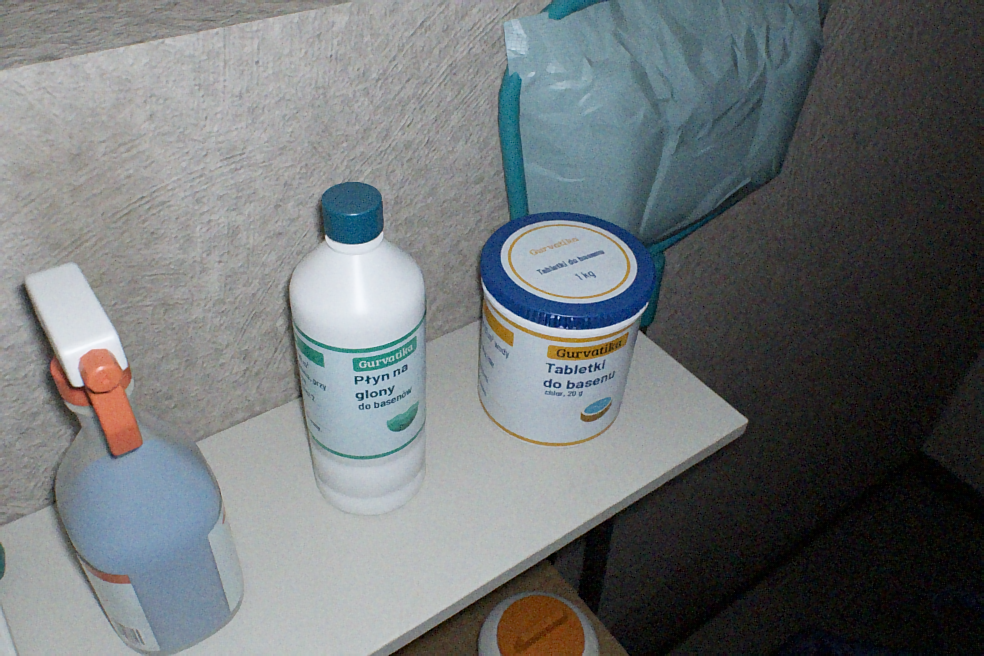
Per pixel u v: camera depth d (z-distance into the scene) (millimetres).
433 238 647
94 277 493
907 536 2154
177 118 467
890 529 2168
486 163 634
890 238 1224
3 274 459
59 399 528
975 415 2090
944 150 1153
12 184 434
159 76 447
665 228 708
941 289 1523
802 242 1051
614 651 973
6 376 496
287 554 550
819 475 1776
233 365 599
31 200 445
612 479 611
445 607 528
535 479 607
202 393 597
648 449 634
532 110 596
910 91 987
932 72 993
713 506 1462
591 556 1091
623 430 647
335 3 486
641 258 585
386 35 516
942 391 2012
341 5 487
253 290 570
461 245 671
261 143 508
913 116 1031
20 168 432
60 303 358
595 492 601
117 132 451
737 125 684
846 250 1151
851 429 1714
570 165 624
